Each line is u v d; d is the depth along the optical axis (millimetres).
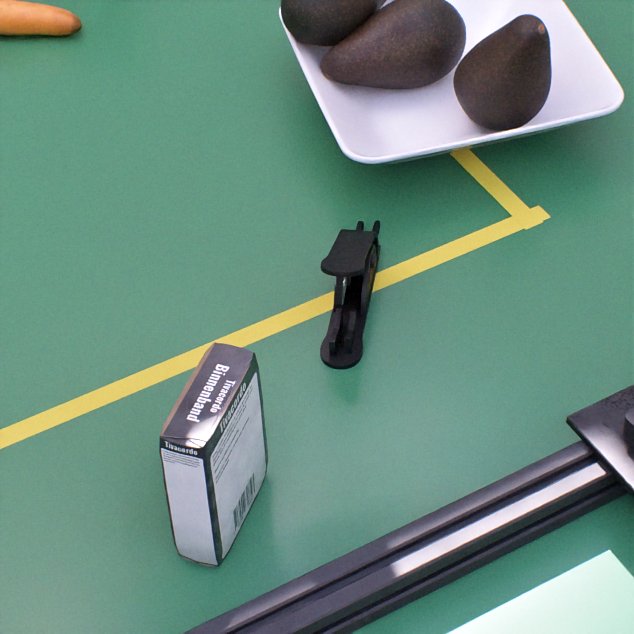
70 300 1083
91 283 1094
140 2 1328
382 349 1041
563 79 1187
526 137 1187
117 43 1288
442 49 1186
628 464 920
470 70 1135
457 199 1141
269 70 1256
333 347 1028
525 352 1034
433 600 903
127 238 1125
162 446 859
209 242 1119
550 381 1016
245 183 1162
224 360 892
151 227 1132
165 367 1036
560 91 1185
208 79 1251
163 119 1218
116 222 1137
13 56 1281
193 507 887
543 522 923
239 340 1051
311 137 1196
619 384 1012
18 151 1197
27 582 922
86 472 978
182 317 1068
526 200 1138
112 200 1154
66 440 996
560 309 1060
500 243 1107
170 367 1036
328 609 865
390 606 892
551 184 1149
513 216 1126
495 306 1065
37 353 1050
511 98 1124
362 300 1054
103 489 968
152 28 1301
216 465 871
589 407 951
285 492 961
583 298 1067
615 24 1282
